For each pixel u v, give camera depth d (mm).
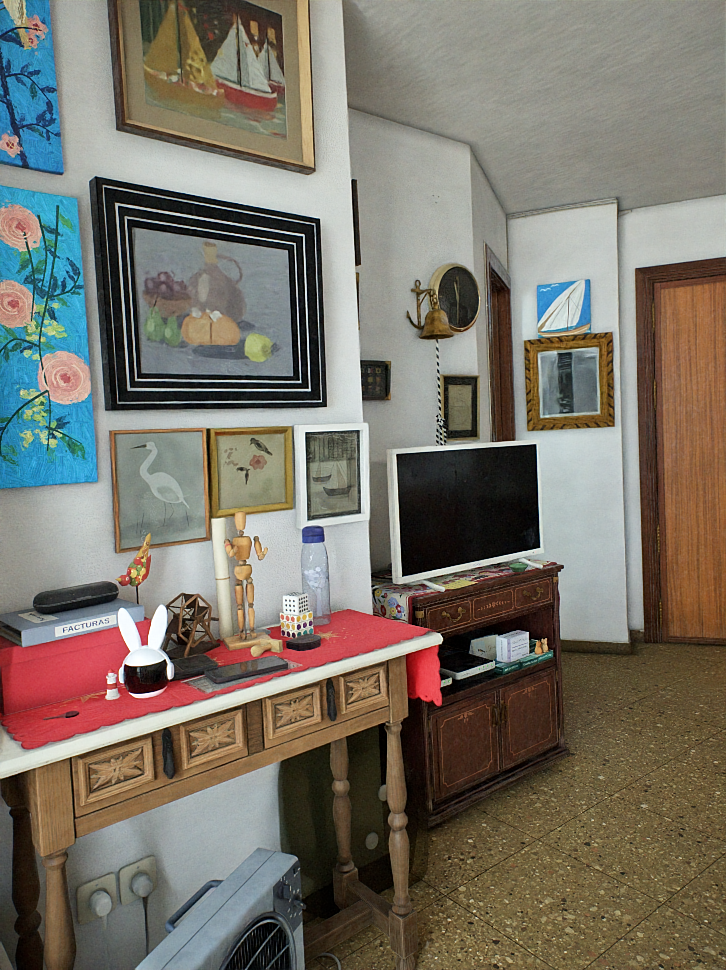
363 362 2654
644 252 4052
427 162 2883
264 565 1824
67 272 1493
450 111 2709
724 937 1801
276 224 1779
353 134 2652
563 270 3945
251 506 1787
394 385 2796
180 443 1661
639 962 1728
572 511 4023
